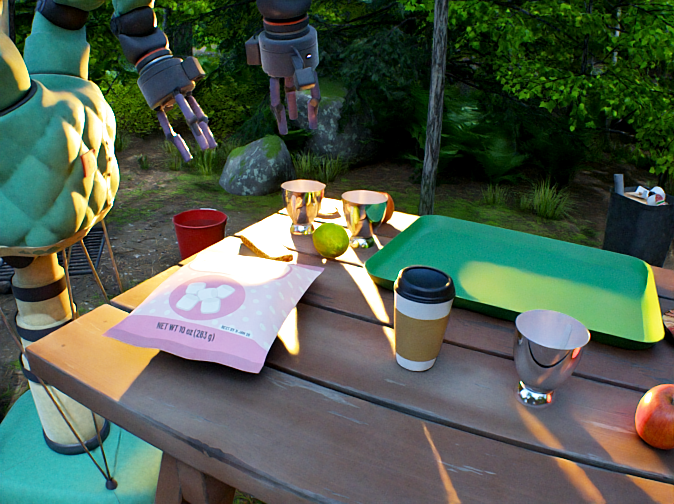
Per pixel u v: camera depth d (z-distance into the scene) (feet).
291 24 2.172
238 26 18.252
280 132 2.583
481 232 3.154
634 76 12.169
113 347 1.888
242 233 3.058
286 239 2.999
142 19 2.473
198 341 1.756
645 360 1.921
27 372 3.296
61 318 3.325
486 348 2.012
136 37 2.498
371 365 1.887
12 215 2.517
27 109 2.371
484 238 3.127
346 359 1.918
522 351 1.604
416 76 14.295
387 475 1.384
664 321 2.104
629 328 2.154
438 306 1.716
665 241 7.744
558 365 1.540
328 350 1.968
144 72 2.502
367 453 1.465
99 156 3.059
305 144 14.767
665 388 1.429
